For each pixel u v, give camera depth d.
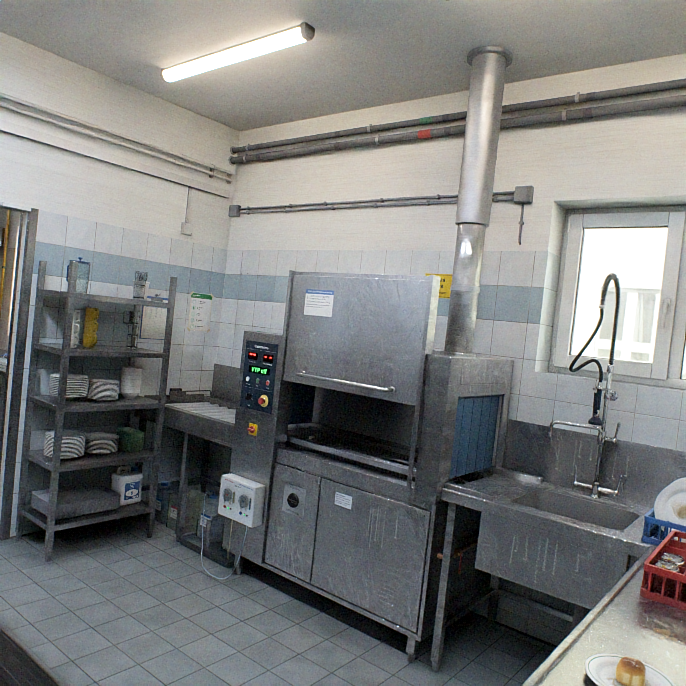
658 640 1.502
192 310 4.728
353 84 3.724
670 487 2.411
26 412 3.740
